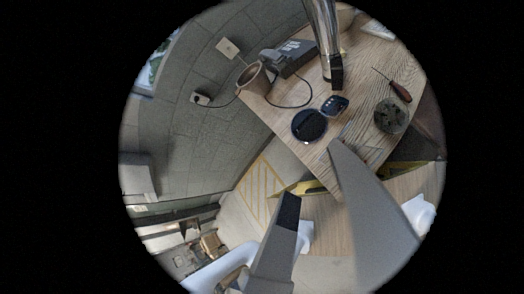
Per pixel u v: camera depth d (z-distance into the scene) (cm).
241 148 93.9
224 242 176.3
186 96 30.7
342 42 17.5
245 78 26.7
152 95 17.6
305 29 25.4
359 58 15.6
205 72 29.2
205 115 46.7
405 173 18.6
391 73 11.2
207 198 139.9
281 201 7.2
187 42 12.6
